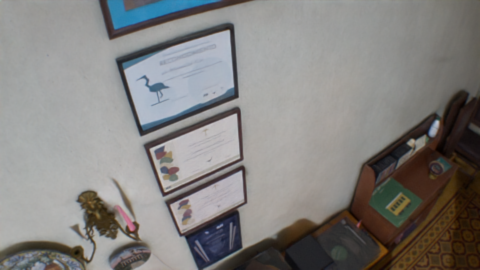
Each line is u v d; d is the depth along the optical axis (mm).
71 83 637
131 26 632
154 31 683
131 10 615
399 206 1767
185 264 1296
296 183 1410
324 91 1148
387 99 1481
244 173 1119
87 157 759
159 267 1206
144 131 799
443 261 2134
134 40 669
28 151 653
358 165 1706
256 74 922
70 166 743
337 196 1781
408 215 1705
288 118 1117
